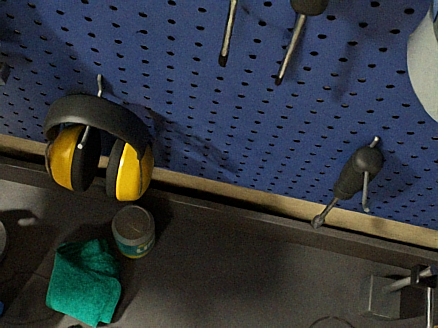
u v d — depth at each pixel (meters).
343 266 0.988
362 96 0.528
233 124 0.635
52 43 0.554
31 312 0.914
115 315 0.923
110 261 0.924
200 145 0.708
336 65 0.491
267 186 0.793
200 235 0.986
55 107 0.608
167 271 0.957
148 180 0.707
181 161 0.772
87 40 0.535
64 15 0.505
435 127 0.554
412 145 0.597
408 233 0.927
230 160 0.734
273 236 0.982
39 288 0.929
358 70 0.491
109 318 0.907
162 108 0.634
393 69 0.480
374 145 0.603
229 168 0.760
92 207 0.987
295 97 0.554
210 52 0.511
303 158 0.682
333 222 0.954
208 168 0.775
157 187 0.972
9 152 0.956
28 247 0.952
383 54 0.464
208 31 0.482
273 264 0.978
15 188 0.988
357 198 0.766
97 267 0.914
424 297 0.981
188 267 0.963
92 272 0.910
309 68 0.546
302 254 0.990
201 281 0.956
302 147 0.654
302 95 0.548
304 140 0.637
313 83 0.524
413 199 0.730
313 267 0.983
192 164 0.774
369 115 0.558
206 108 0.613
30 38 0.554
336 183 0.680
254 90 0.557
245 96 0.572
